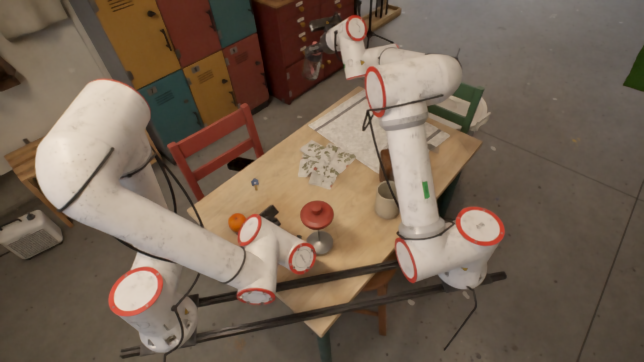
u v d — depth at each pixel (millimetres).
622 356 1535
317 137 1472
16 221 1868
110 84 601
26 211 2197
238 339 1636
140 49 1856
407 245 842
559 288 1751
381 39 3570
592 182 2207
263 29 2502
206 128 1404
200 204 1248
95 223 524
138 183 679
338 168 1342
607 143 2439
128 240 562
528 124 2603
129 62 1845
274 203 1241
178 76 2097
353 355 1573
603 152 2382
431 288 993
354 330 1646
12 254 1988
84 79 2036
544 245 1917
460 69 799
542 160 2350
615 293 1725
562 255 1872
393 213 1156
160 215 580
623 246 1897
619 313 1659
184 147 1369
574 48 3325
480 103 1984
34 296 1813
